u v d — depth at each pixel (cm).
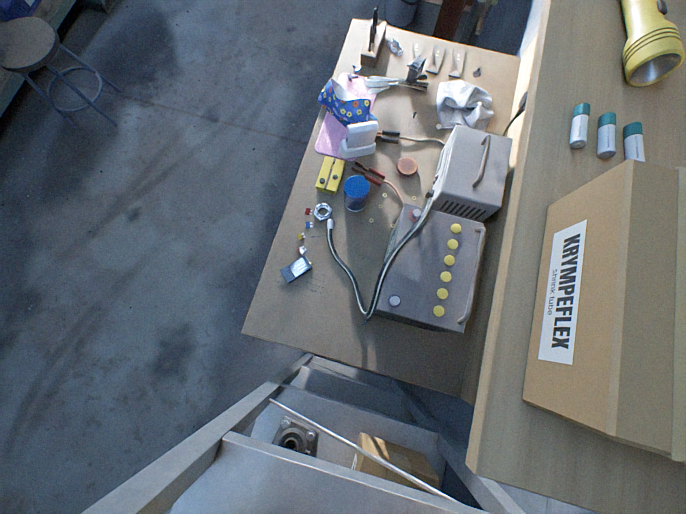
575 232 24.4
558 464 24.6
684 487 24.3
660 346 18.1
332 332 73.4
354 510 37.4
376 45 88.8
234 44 204.1
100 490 142.5
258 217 175.4
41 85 194.6
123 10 209.7
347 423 72.4
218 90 195.4
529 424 25.2
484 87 90.6
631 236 19.7
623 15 34.6
